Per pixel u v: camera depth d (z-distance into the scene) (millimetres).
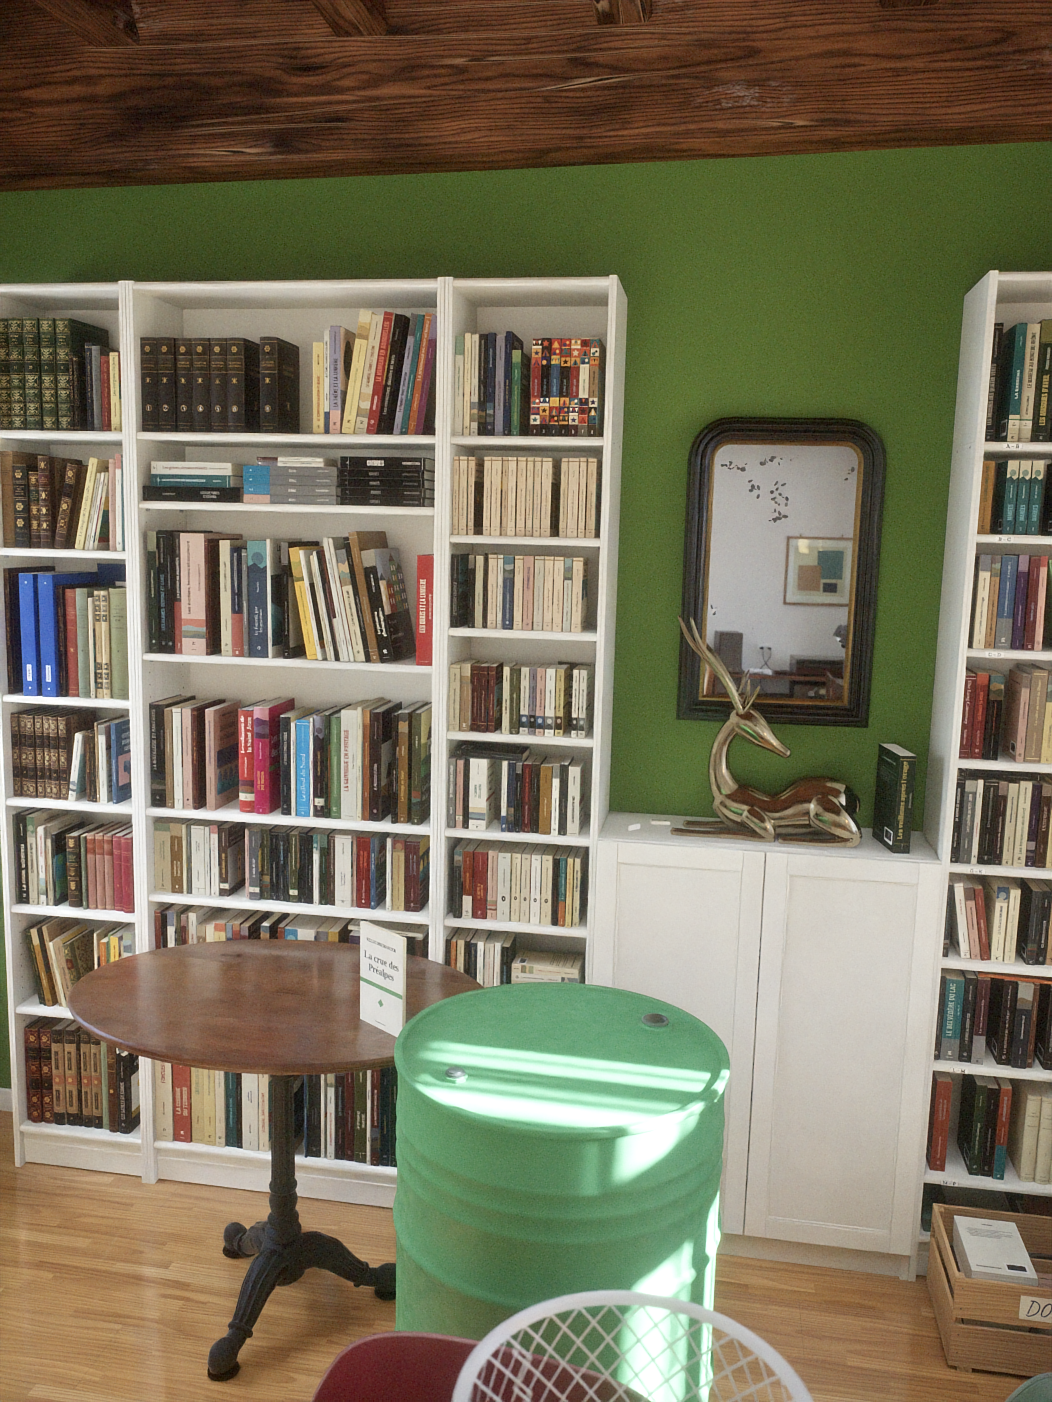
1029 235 2722
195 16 2760
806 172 2787
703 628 2935
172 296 2912
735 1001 2801
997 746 2659
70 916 3112
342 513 3046
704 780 3039
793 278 2826
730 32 2606
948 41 2553
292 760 2962
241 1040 2358
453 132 2792
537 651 3057
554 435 2727
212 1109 3137
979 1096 2786
